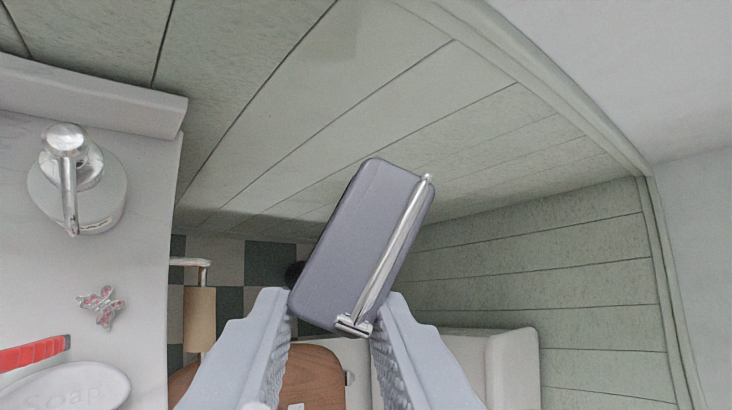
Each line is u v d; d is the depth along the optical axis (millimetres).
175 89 297
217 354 76
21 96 240
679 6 219
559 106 343
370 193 123
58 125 159
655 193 554
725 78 306
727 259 475
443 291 955
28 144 264
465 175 592
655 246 549
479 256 877
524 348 652
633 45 262
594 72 306
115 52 236
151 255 315
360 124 397
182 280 1015
